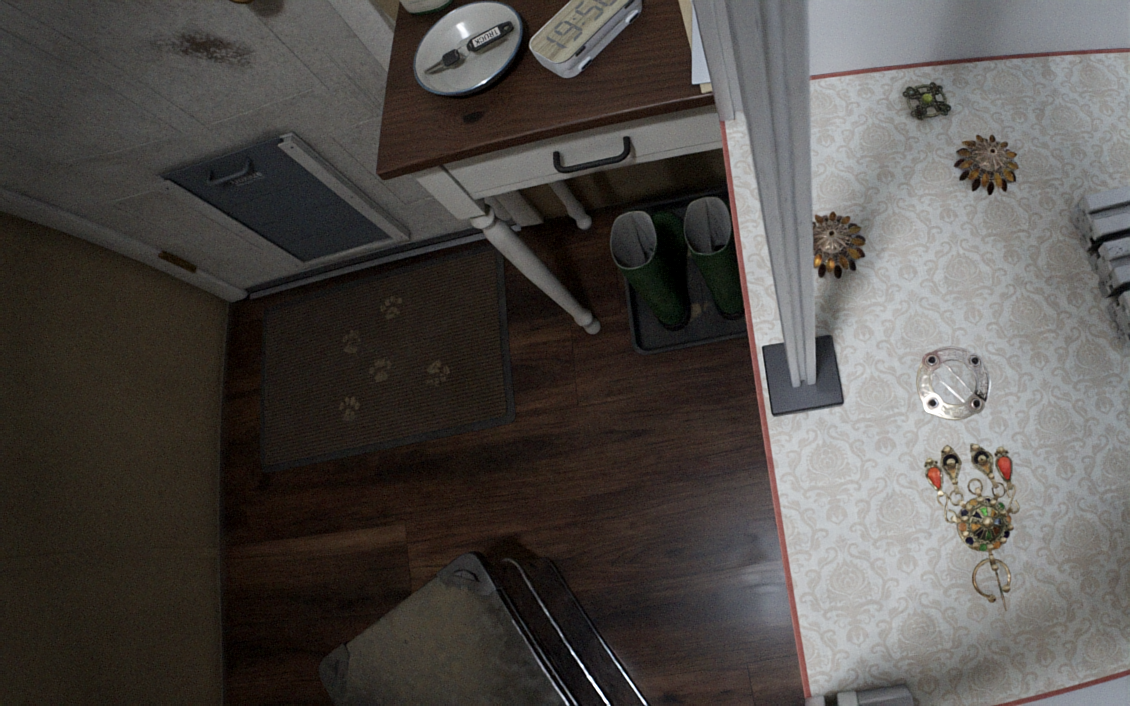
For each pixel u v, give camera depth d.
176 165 1.026
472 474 1.428
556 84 0.768
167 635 1.171
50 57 0.775
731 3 0.152
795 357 0.468
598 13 0.754
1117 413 0.561
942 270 0.597
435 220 1.480
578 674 1.113
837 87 0.651
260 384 1.483
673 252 1.483
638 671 1.316
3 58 0.771
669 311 1.398
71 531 1.039
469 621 1.016
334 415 1.456
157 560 1.186
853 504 0.541
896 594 0.521
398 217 1.426
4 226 1.026
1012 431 0.557
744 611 1.353
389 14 0.886
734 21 0.158
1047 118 0.642
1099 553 0.528
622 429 1.458
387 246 1.531
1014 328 0.582
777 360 0.562
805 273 0.325
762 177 0.233
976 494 0.540
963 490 0.544
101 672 1.044
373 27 0.883
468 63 0.775
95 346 1.134
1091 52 0.667
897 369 0.572
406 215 1.427
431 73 0.760
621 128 0.825
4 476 0.969
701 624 1.345
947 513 0.539
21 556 0.970
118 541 1.113
